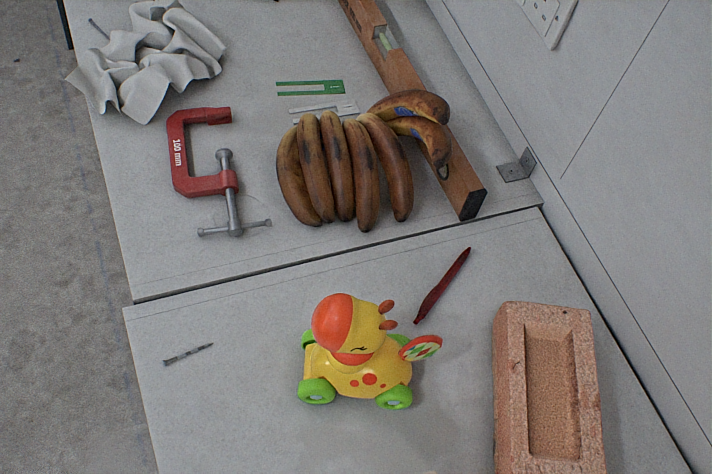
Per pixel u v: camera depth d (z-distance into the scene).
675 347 0.844
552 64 0.944
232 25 1.145
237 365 0.848
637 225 0.859
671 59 0.752
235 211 0.938
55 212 1.923
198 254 0.916
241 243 0.932
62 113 2.103
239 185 0.981
